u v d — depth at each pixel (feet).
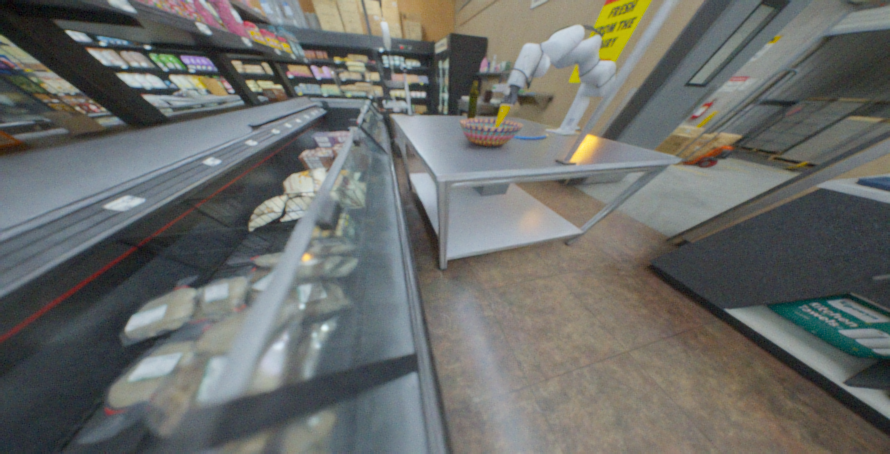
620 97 5.650
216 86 8.006
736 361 2.961
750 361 2.970
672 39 4.424
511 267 4.322
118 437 1.249
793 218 2.530
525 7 8.145
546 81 8.000
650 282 4.150
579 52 2.585
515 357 2.871
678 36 4.306
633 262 4.627
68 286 1.394
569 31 2.294
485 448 2.132
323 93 15.252
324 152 4.788
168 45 3.708
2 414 1.101
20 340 1.195
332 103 7.801
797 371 2.887
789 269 2.644
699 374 2.799
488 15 10.652
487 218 4.704
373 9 11.933
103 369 1.458
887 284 2.102
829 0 9.913
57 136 1.870
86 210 1.489
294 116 5.316
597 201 7.182
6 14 1.681
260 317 0.736
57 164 1.548
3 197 1.277
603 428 2.301
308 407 0.676
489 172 1.968
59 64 1.939
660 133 6.789
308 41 12.379
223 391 0.560
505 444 2.163
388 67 15.783
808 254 2.490
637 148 3.123
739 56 5.000
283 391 0.646
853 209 2.176
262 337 0.693
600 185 8.462
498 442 2.173
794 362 2.909
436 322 3.243
